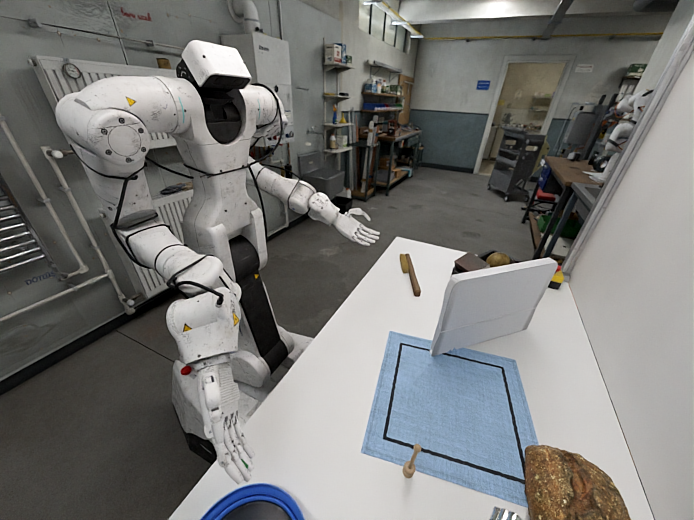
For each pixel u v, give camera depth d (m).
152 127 0.533
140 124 0.502
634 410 0.577
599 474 0.451
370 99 4.431
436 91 6.012
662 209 0.669
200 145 0.625
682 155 0.653
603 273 0.851
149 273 1.795
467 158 6.360
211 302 0.455
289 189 1.002
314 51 2.892
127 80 0.488
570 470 0.443
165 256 0.564
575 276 1.041
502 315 0.758
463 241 3.275
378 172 4.894
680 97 0.723
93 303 1.679
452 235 3.408
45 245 1.418
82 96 0.455
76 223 1.507
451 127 6.208
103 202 0.578
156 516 1.054
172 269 0.531
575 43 4.829
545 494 0.436
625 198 0.849
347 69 3.305
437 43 5.625
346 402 0.620
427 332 0.819
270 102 0.762
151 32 1.587
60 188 1.394
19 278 1.365
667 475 0.467
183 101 0.555
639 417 0.559
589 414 0.623
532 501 0.445
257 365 0.994
